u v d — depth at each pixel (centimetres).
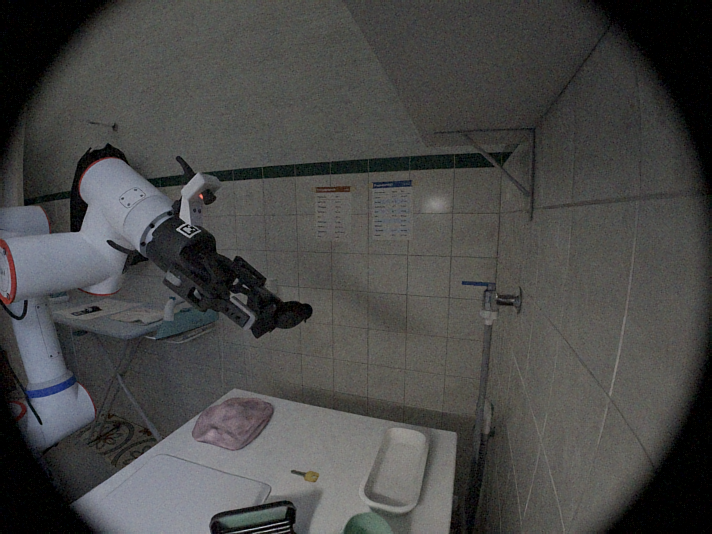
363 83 110.7
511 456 55.5
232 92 128.5
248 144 129.7
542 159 46.8
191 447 57.9
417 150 108.5
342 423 66.8
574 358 30.1
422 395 121.9
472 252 107.9
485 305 63.4
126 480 47.7
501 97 38.7
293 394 142.0
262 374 146.0
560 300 36.3
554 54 26.5
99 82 155.3
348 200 119.2
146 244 38.0
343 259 123.8
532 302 51.0
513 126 51.3
